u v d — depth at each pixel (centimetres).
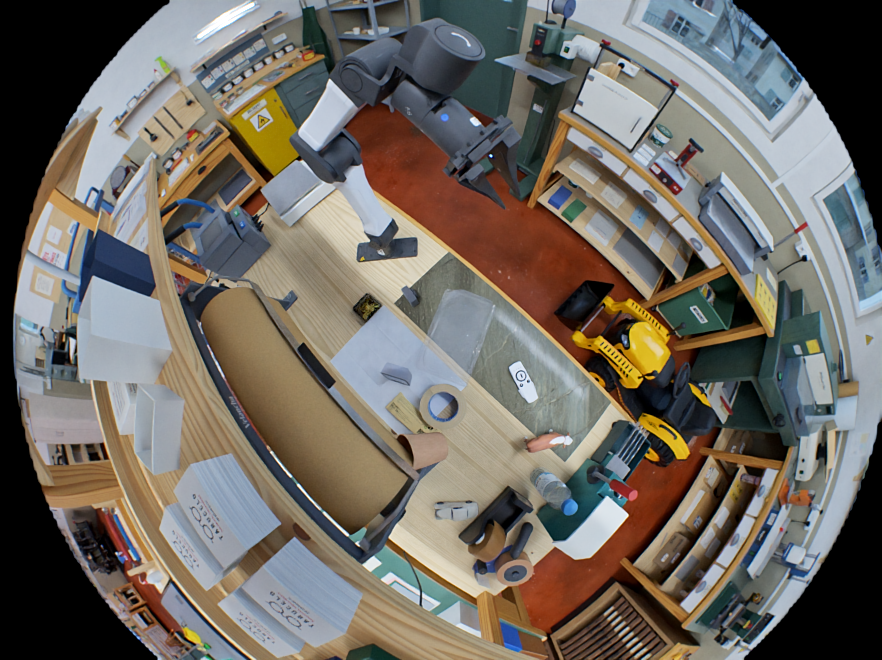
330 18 107.6
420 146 195.1
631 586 118.4
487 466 63.2
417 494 61.7
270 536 15.7
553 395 66.4
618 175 104.0
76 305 16.8
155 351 16.7
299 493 31.2
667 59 53.5
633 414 131.9
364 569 16.7
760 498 62.7
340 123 26.5
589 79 70.5
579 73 100.4
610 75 75.7
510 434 64.9
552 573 127.4
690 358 156.7
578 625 100.2
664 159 80.8
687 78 54.4
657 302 145.4
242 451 17.5
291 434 37.2
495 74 153.0
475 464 63.4
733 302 108.7
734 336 100.1
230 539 11.1
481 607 48.2
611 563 126.1
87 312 10.0
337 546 17.2
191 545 10.5
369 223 55.7
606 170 136.6
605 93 71.7
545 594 123.1
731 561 51.7
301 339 57.8
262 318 47.1
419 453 51.9
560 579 125.7
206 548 11.5
